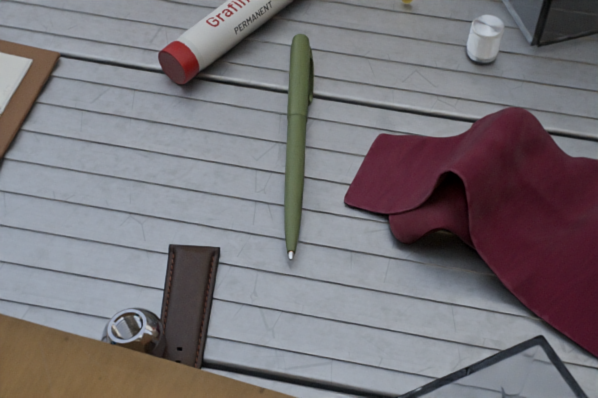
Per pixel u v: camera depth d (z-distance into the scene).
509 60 0.539
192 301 0.445
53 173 0.490
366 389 0.429
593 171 0.485
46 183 0.487
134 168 0.493
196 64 0.515
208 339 0.440
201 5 0.557
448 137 0.492
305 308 0.449
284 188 0.479
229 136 0.506
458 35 0.549
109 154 0.498
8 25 0.545
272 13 0.543
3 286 0.454
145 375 0.172
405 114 0.516
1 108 0.506
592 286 0.450
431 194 0.471
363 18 0.556
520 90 0.527
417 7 0.561
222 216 0.478
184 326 0.438
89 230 0.472
